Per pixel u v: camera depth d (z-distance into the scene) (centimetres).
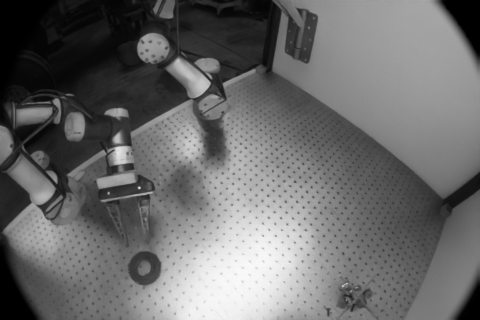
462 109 47.8
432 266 52.6
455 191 62.3
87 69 226.2
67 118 37.3
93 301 44.2
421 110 60.5
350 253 57.1
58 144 159.6
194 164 70.0
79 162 151.4
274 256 55.8
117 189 47.3
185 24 301.6
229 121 81.6
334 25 66.5
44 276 44.4
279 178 69.3
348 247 58.2
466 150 52.6
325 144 78.9
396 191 69.6
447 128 55.5
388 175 73.3
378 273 53.8
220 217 60.9
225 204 63.2
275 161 72.9
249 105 87.4
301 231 60.1
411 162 74.1
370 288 51.5
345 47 69.1
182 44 260.3
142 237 55.7
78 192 58.3
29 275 43.0
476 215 44.9
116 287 47.4
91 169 65.9
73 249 50.9
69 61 241.3
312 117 86.5
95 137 41.8
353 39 64.8
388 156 78.5
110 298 45.6
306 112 87.8
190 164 69.9
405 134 70.3
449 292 36.1
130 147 49.2
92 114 40.0
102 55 245.4
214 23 306.4
